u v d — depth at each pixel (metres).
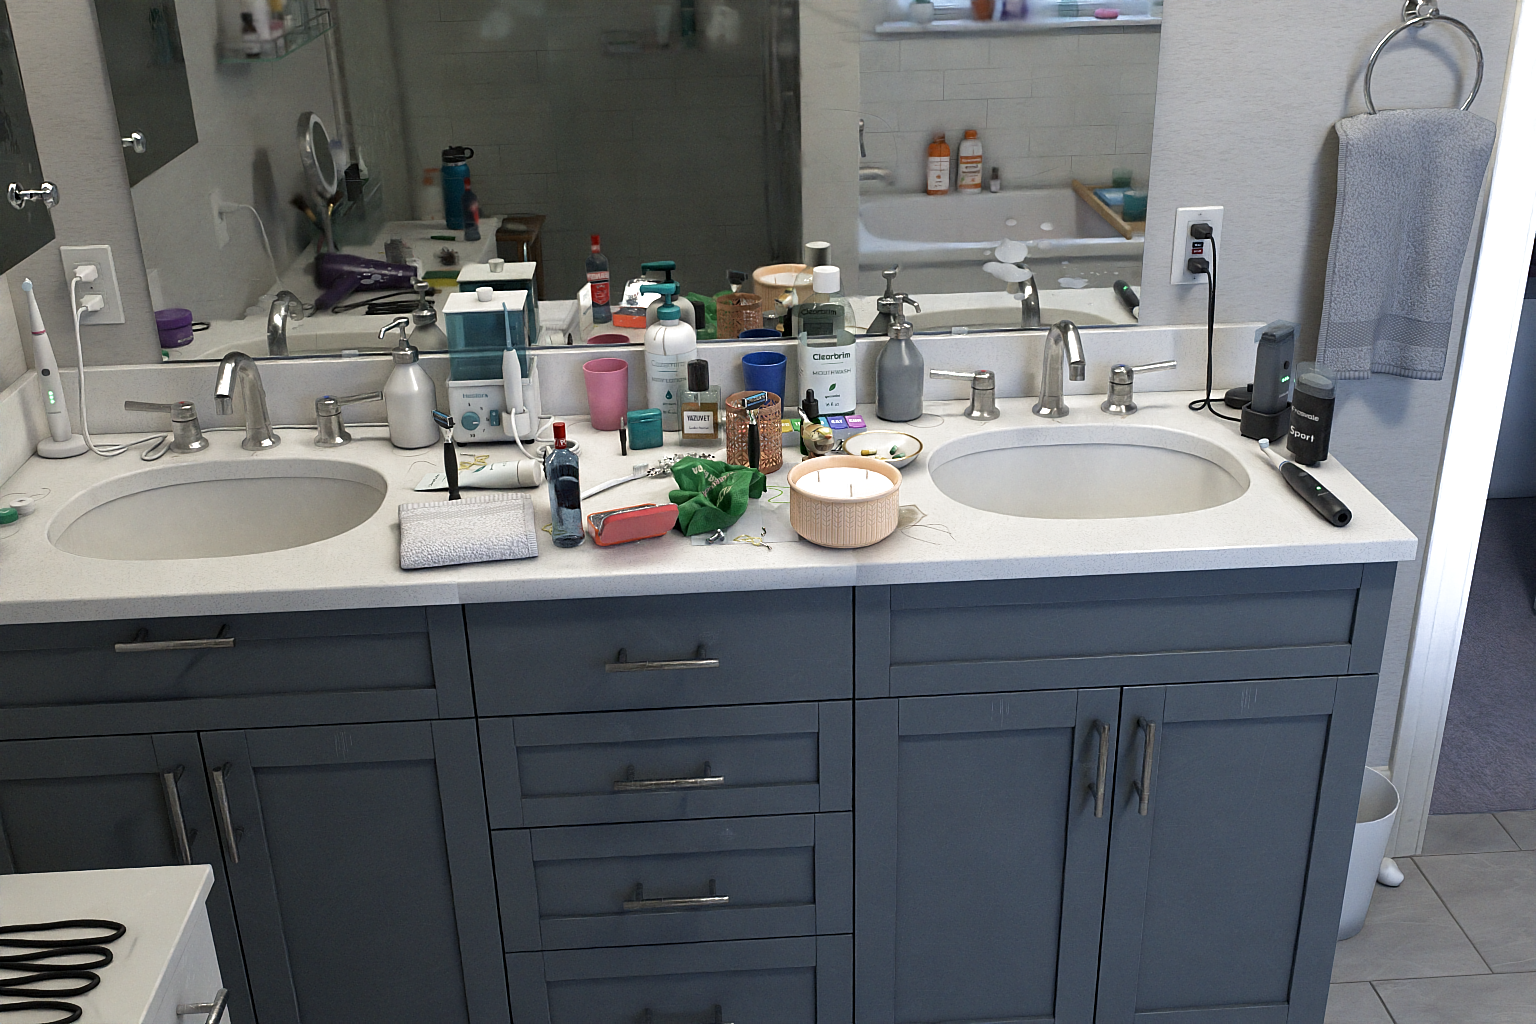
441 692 1.886
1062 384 2.243
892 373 2.211
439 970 2.068
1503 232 2.273
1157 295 2.296
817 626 1.879
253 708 1.880
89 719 1.873
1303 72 2.174
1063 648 1.921
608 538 1.854
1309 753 2.007
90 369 2.228
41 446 2.180
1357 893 2.485
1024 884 2.066
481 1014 2.092
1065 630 1.911
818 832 2.003
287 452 2.185
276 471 2.177
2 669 1.847
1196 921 2.109
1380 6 2.143
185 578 1.822
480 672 1.877
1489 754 3.019
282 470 2.177
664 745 1.945
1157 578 1.879
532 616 1.850
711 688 1.906
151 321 2.223
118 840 1.955
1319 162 2.228
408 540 1.841
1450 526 2.467
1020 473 2.243
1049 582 1.873
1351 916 2.509
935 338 2.280
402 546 1.833
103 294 2.196
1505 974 2.451
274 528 2.207
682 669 1.892
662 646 1.877
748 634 1.878
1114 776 2.001
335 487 2.180
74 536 2.059
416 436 2.176
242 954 2.033
